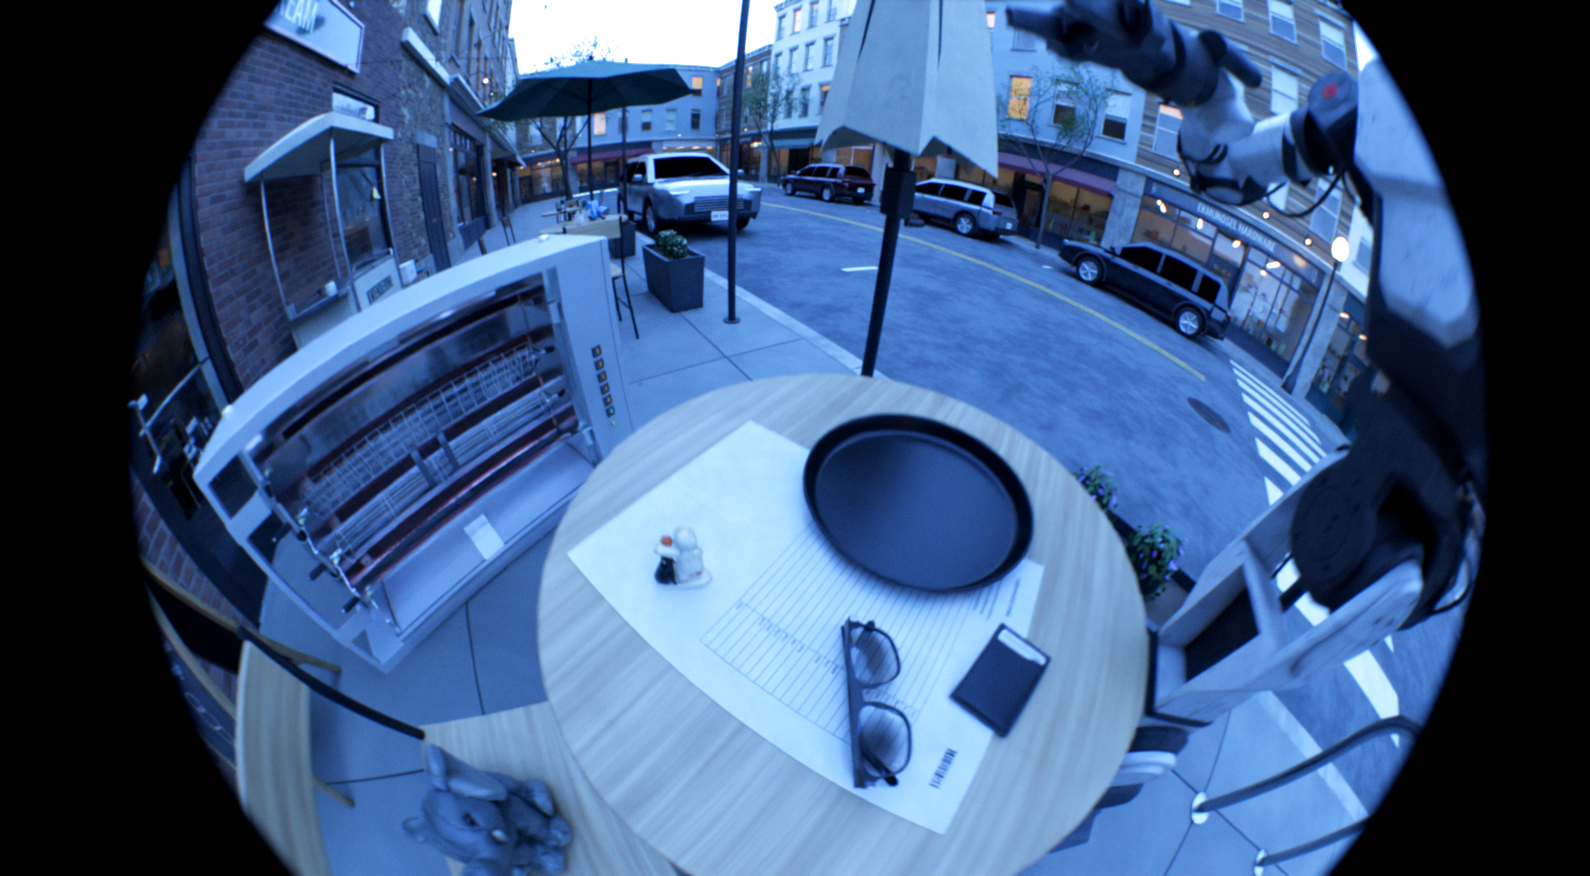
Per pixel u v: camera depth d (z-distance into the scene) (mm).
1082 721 226
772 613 318
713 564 352
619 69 1871
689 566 308
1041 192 11145
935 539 395
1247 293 7428
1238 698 156
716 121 29141
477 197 7821
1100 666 267
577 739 201
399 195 2423
